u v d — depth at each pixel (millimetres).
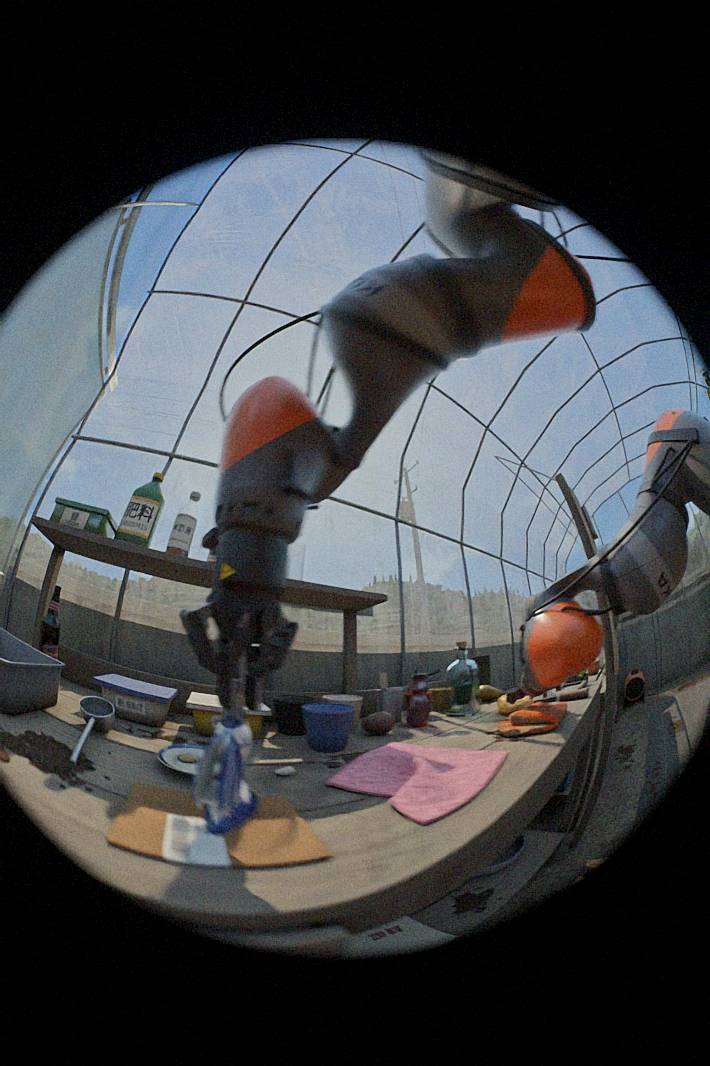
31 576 410
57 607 321
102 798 68
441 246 120
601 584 225
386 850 100
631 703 927
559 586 308
